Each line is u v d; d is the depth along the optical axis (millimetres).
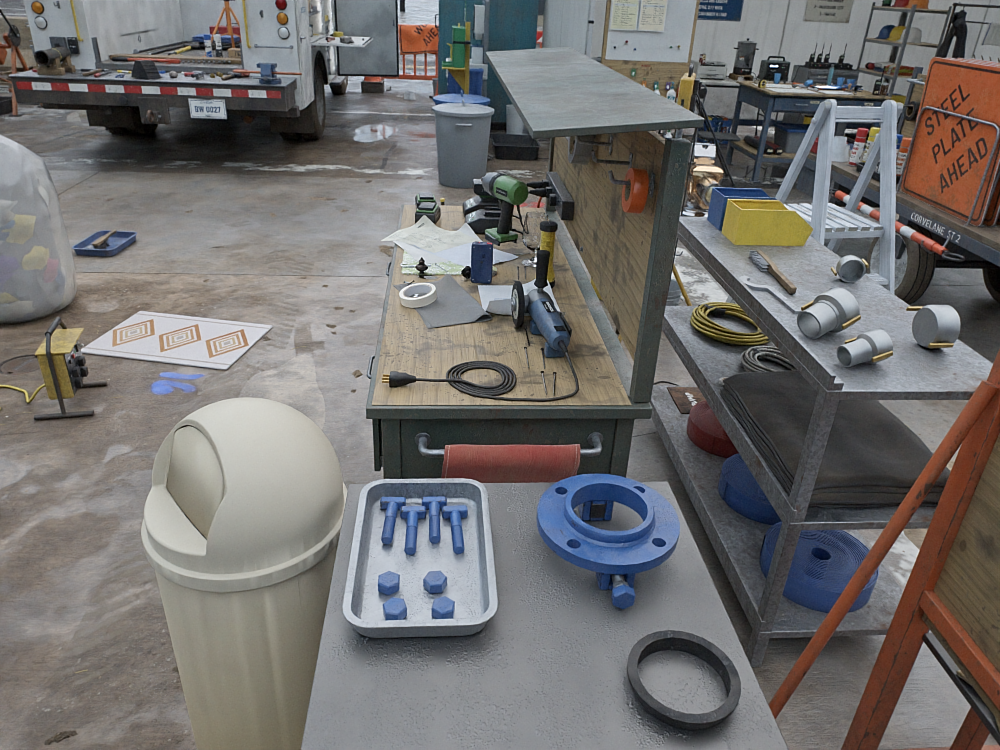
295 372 3517
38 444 2906
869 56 9618
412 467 1677
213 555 1251
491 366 1741
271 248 5070
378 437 1675
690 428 2878
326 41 7744
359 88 12346
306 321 4038
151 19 8138
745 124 9904
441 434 1641
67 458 2833
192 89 6431
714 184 5530
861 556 2206
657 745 917
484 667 1010
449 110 6429
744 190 2845
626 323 1739
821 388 1703
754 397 2225
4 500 2598
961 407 3504
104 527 2497
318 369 3557
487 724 933
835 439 2027
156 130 8484
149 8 8081
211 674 1394
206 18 9109
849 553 2219
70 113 9182
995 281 4888
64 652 2040
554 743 913
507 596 1128
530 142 8464
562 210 2422
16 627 2108
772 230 2603
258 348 3723
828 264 2472
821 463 1913
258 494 1250
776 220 2587
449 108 6486
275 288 4436
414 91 12318
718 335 2773
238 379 3436
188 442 1342
